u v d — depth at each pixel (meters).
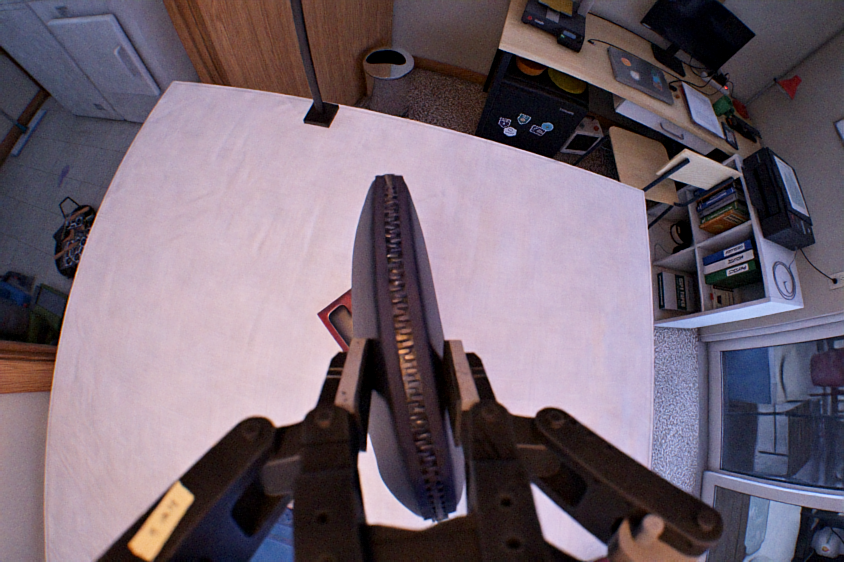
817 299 1.132
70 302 0.181
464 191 0.595
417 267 0.114
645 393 0.601
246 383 0.338
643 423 0.576
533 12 0.967
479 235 0.577
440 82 1.685
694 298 1.821
